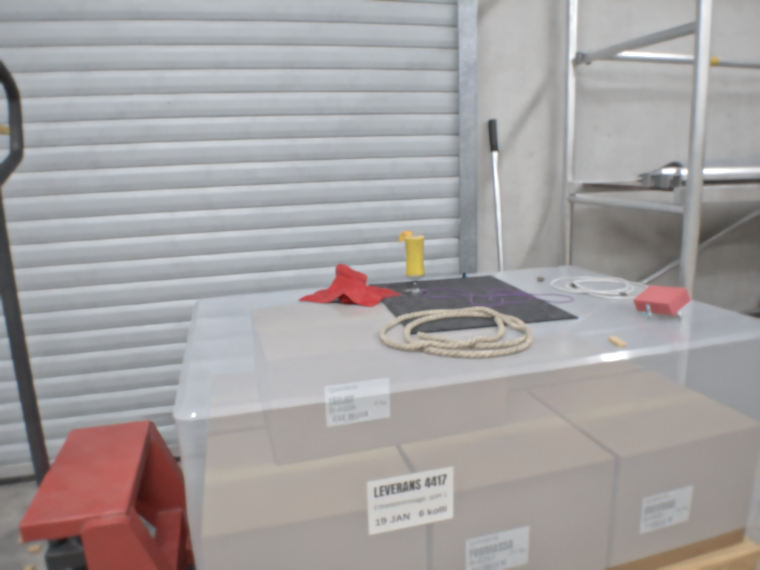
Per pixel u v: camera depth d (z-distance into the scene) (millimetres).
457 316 1243
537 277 1611
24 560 1455
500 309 1304
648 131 2255
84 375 1824
